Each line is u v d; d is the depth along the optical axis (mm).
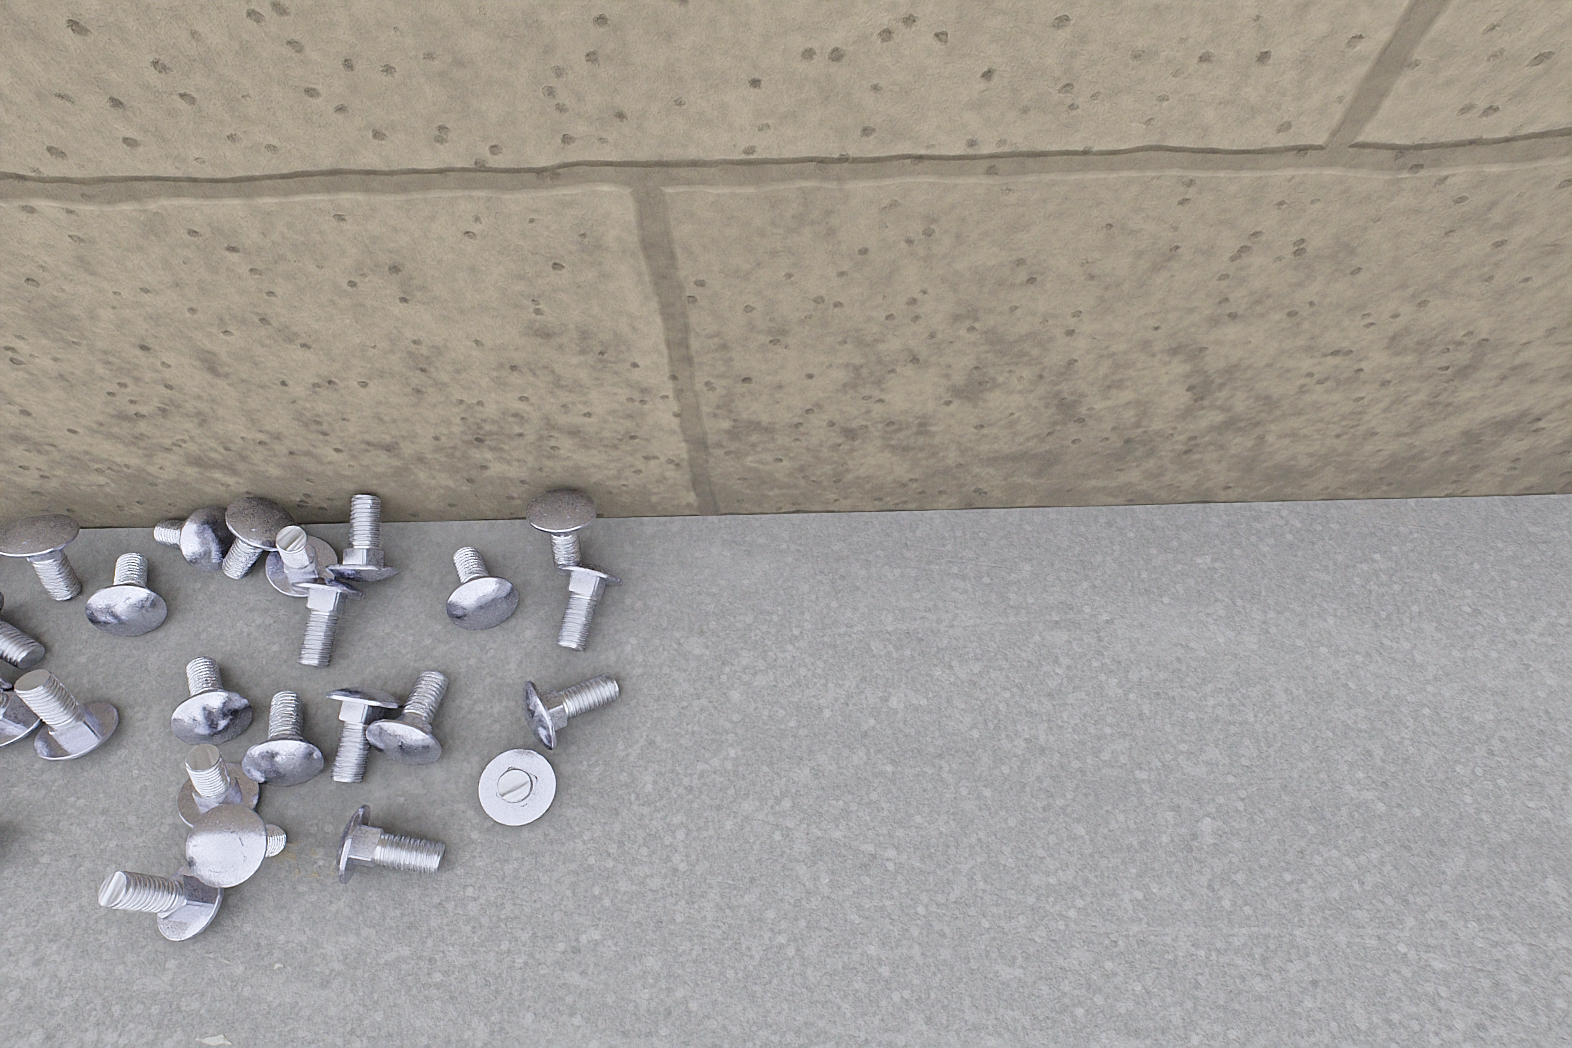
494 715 410
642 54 248
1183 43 247
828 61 251
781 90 258
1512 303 335
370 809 381
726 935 367
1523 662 412
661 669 418
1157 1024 349
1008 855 379
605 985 359
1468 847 376
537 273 315
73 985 363
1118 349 353
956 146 275
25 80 255
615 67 251
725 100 260
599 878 378
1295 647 417
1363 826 381
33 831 391
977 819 385
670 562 443
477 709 412
